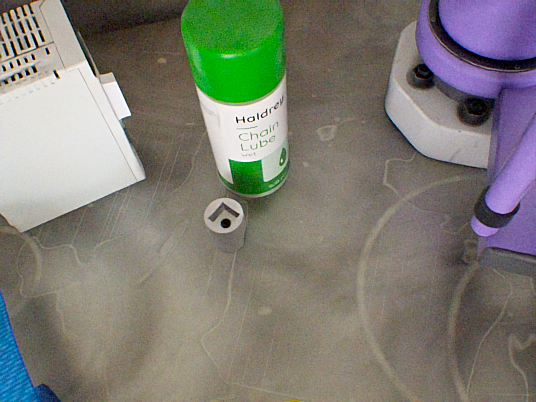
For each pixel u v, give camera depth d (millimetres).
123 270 455
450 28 408
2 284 456
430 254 446
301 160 494
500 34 382
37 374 420
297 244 457
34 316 441
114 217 479
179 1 584
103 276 454
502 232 355
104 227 475
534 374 399
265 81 356
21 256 467
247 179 454
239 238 434
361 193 475
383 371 406
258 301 436
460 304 426
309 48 555
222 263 453
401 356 410
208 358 418
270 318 429
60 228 477
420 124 463
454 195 469
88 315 439
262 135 404
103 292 447
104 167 455
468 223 457
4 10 544
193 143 510
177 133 516
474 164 475
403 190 474
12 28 379
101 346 427
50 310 443
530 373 399
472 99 446
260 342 421
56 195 456
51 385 415
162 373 415
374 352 413
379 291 434
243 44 328
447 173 480
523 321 417
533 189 368
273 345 420
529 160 278
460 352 409
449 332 416
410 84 465
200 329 429
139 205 483
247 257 454
